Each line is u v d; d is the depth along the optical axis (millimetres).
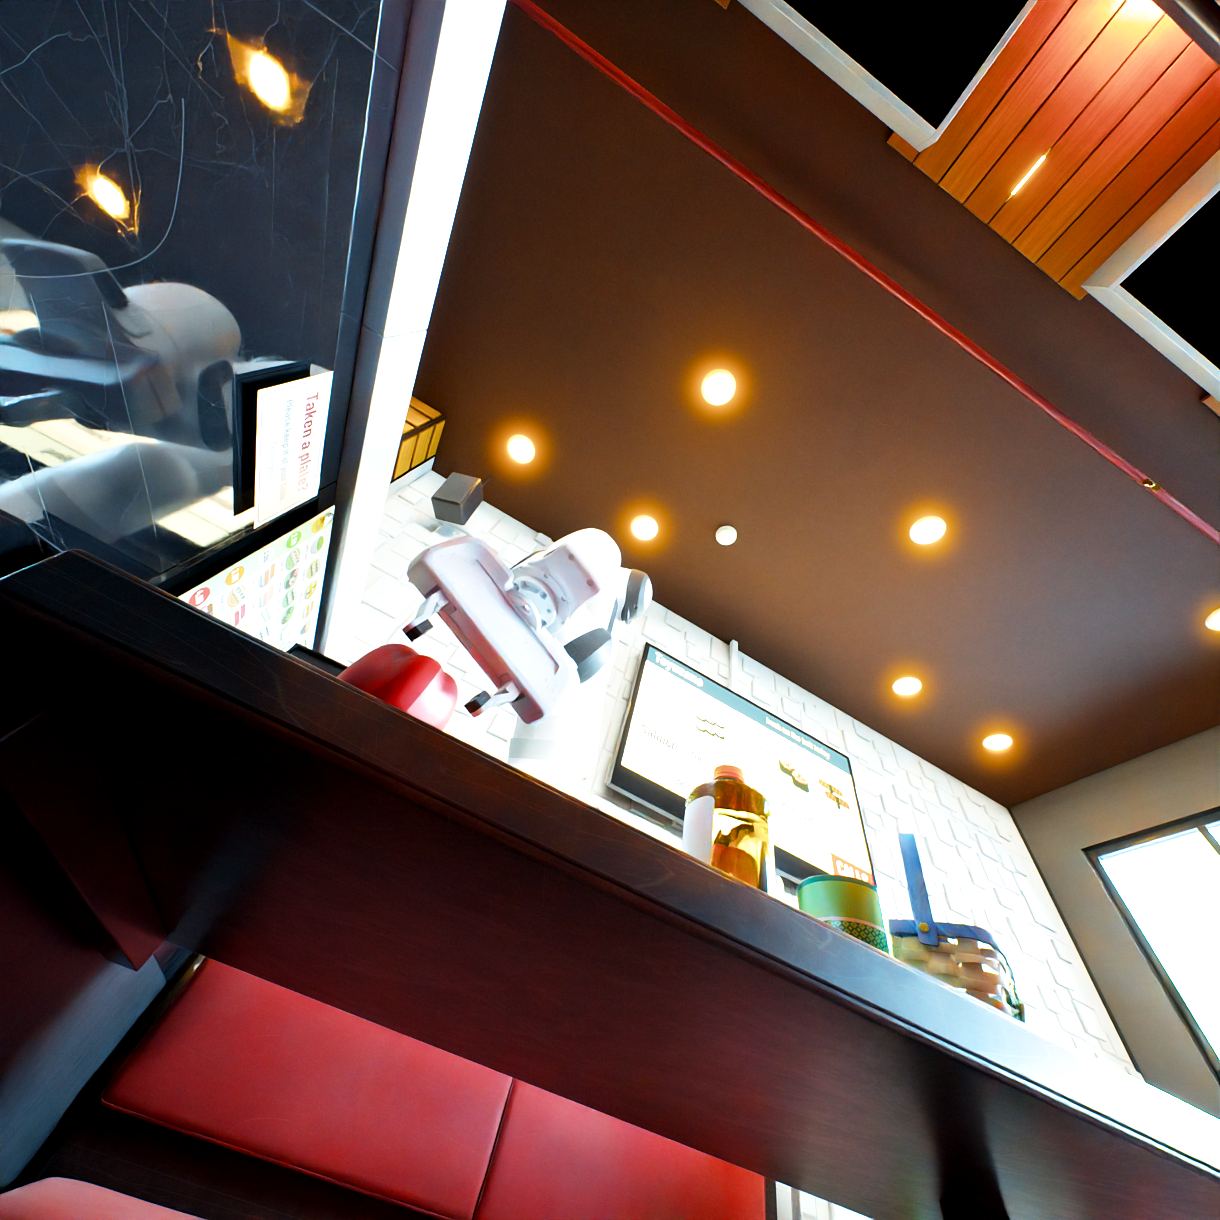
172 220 231
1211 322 1529
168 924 594
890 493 2323
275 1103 894
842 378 2081
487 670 457
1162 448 1993
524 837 275
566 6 1610
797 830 2122
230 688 252
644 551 2799
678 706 2282
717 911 303
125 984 738
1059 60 1458
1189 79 1430
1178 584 2297
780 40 1558
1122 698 2722
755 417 2246
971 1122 394
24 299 198
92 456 257
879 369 2034
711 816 483
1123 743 2902
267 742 254
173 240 236
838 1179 683
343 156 297
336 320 370
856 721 3187
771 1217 1156
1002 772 3243
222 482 353
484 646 452
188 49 202
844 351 2021
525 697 449
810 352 2049
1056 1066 352
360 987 579
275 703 258
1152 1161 359
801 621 2861
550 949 356
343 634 710
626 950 325
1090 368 1888
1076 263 1717
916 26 1306
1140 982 2451
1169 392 1881
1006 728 3017
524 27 1659
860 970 325
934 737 3184
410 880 331
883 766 2995
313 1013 992
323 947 498
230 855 381
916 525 2376
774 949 304
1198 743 2730
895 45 1332
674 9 1566
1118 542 2242
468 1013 541
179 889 479
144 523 311
